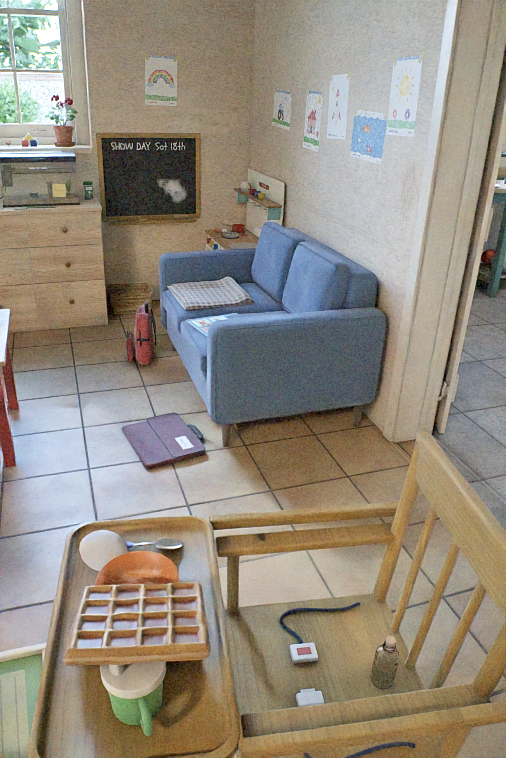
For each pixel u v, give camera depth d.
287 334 2.400
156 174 3.969
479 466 2.547
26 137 3.666
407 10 2.212
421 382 2.590
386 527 1.061
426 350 2.519
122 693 0.651
